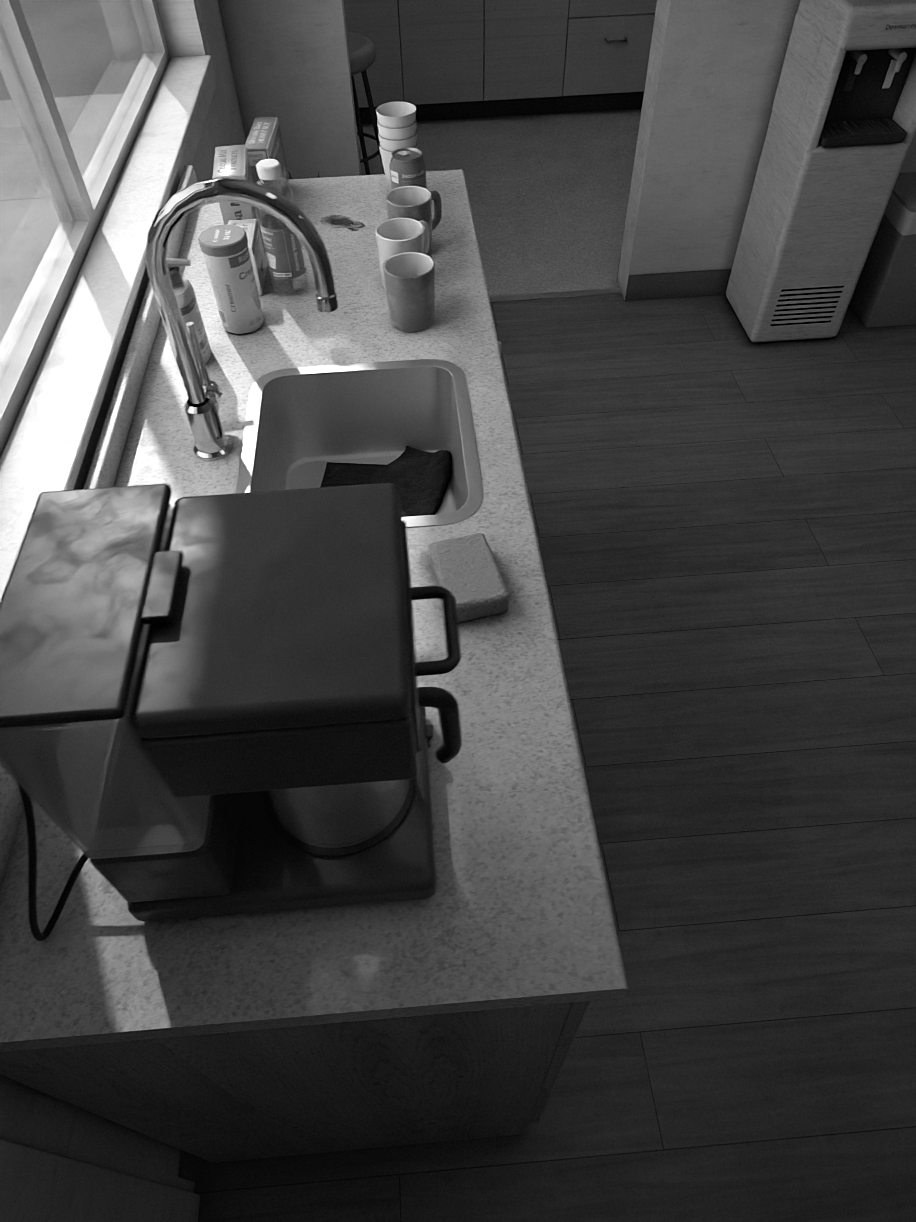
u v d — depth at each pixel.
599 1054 1.449
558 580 2.165
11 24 1.181
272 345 1.304
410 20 3.787
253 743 0.505
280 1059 0.793
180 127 1.713
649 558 2.208
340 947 0.707
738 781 1.780
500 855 0.756
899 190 2.598
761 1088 1.410
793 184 2.429
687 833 1.708
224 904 0.699
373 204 1.613
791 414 2.587
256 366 1.268
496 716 0.852
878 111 2.363
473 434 1.147
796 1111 1.387
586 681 1.958
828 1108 1.388
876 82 2.303
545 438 2.542
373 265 1.459
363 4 3.726
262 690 0.489
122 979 0.695
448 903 0.729
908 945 1.554
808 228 2.509
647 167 2.675
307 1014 0.674
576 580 2.164
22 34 1.196
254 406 1.201
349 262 1.468
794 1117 1.381
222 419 1.185
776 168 2.530
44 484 1.001
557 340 2.885
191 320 1.207
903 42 2.136
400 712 0.491
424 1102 1.050
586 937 0.707
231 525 0.580
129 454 1.140
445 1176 1.341
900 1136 1.360
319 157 2.576
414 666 0.544
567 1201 1.316
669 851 1.684
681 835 1.705
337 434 1.337
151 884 0.663
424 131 4.100
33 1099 0.858
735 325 2.917
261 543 0.568
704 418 2.585
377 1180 1.340
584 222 3.442
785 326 2.771
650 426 2.566
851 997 1.498
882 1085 1.408
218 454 1.125
